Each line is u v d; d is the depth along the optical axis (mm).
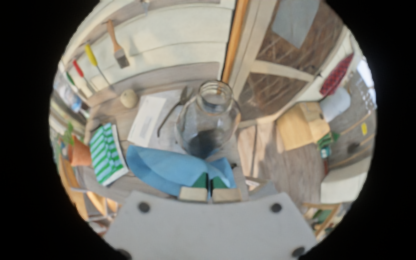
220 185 61
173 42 285
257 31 256
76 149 116
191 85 449
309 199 801
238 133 1300
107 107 360
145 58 312
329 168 1017
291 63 417
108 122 325
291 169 1097
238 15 216
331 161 1008
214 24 252
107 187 188
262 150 1217
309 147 1267
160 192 246
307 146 1274
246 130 1328
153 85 427
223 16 225
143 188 240
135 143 305
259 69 450
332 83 485
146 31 207
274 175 1064
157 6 124
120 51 183
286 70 458
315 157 1177
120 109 363
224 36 302
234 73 459
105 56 191
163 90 426
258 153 1196
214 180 68
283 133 1238
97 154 215
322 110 956
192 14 204
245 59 387
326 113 881
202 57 386
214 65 407
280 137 1319
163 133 336
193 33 273
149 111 367
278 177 1050
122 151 284
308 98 966
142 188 240
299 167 1106
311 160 1153
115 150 261
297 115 955
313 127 774
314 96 921
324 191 702
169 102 395
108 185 195
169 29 234
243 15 215
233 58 411
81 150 154
